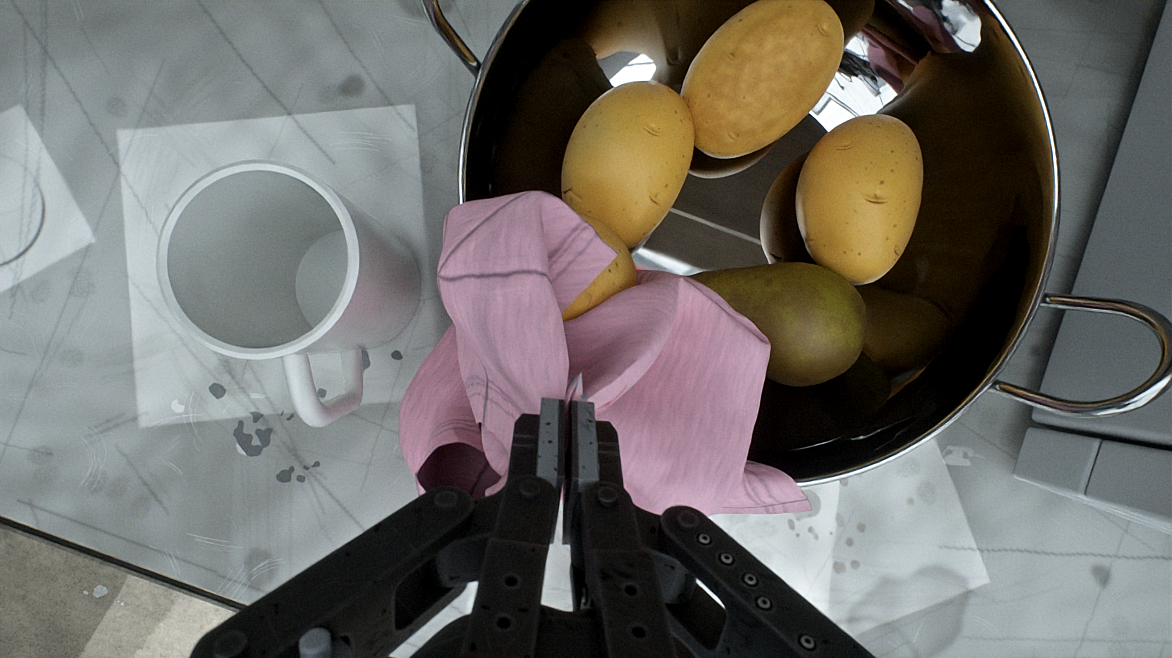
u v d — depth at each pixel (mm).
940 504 353
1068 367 326
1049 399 252
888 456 271
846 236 300
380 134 352
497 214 234
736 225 354
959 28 299
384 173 351
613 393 210
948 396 285
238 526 342
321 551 343
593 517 144
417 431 340
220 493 342
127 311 345
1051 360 340
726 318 285
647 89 306
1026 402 261
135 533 340
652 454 263
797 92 306
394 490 345
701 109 319
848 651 121
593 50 336
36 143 347
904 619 350
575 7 311
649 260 352
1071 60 364
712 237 353
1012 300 288
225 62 351
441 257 238
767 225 355
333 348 272
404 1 355
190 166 348
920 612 350
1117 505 273
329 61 353
